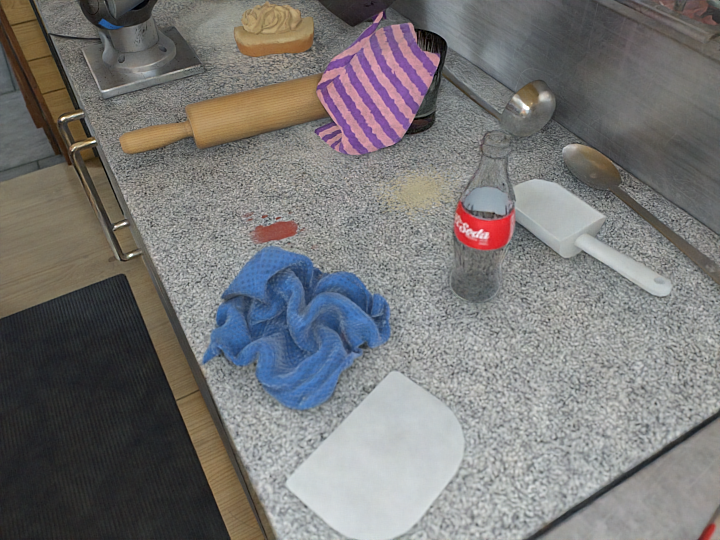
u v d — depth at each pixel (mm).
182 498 1357
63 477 1398
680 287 577
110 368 1605
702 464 455
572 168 691
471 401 498
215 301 580
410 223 649
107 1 783
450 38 909
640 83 640
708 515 429
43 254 1917
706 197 621
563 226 631
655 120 641
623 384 505
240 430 485
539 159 721
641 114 654
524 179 696
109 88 834
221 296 542
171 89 856
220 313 533
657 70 616
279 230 646
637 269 544
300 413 494
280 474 459
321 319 539
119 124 798
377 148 729
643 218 635
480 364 523
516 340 539
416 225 647
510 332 546
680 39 586
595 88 697
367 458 464
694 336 537
